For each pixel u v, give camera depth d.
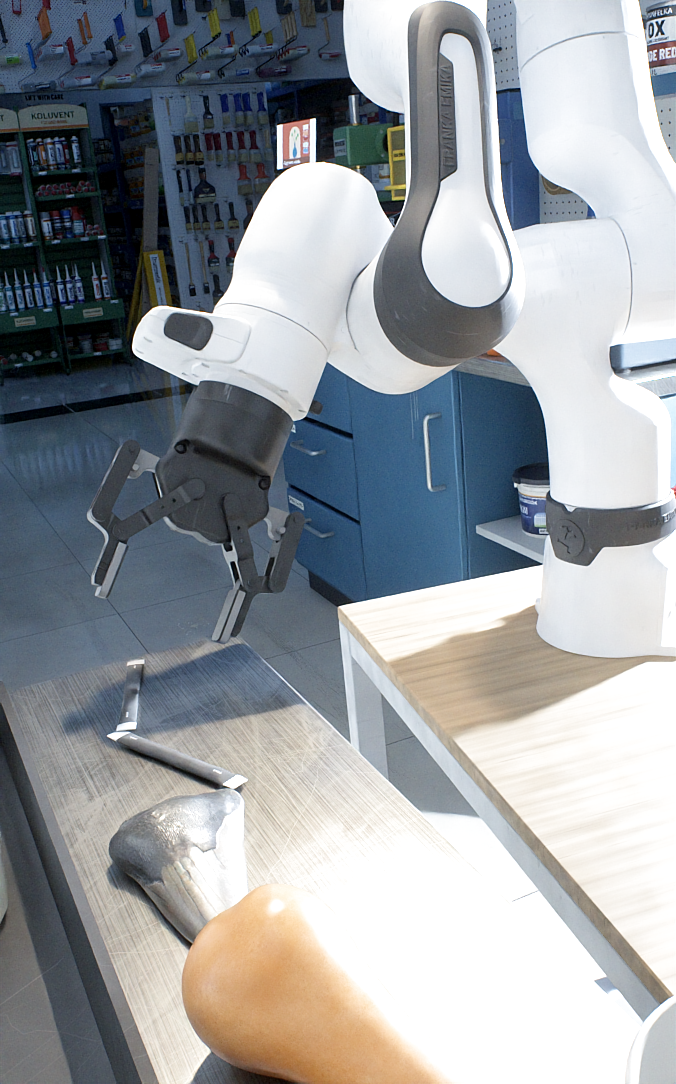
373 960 0.446
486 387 2.176
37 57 7.532
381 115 8.943
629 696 0.896
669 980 0.583
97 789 0.597
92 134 11.958
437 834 0.528
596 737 0.837
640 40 0.882
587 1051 0.391
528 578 1.175
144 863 0.503
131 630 3.116
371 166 6.673
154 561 3.699
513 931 0.456
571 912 0.687
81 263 8.391
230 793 0.556
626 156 0.869
